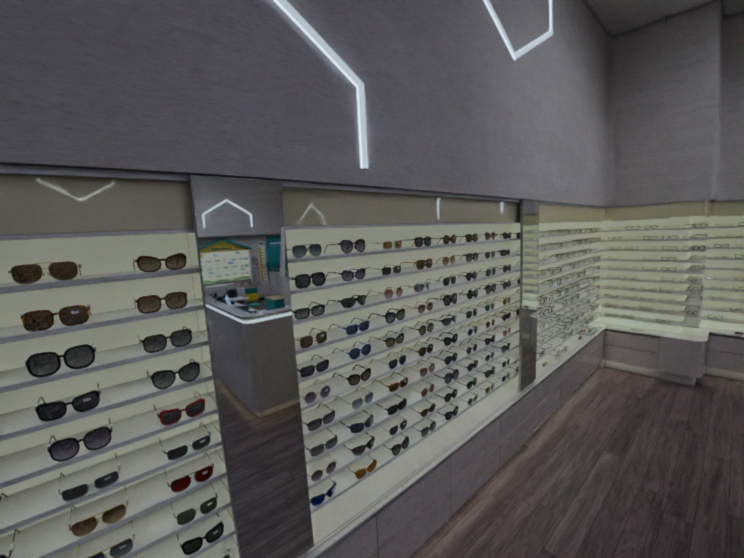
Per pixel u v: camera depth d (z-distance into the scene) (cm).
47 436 92.7
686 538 180.1
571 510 207.6
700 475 226.1
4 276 85.0
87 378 98.5
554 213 290.3
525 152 236.7
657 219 373.2
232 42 100.7
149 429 98.6
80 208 82.9
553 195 276.2
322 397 139.0
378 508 154.8
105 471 97.3
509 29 211.8
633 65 354.2
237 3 100.6
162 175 92.5
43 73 73.2
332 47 124.7
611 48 363.7
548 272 313.8
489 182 206.2
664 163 346.8
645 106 351.9
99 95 80.5
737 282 360.0
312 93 120.5
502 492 227.2
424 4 156.8
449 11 169.7
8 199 73.8
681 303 357.0
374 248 173.3
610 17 326.7
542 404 284.6
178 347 101.1
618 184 381.2
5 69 68.9
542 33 245.1
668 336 362.2
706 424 283.9
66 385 95.2
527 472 244.7
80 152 79.1
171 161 92.5
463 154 185.8
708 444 257.6
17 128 71.1
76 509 97.2
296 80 116.0
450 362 201.3
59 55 74.7
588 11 312.3
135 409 107.5
